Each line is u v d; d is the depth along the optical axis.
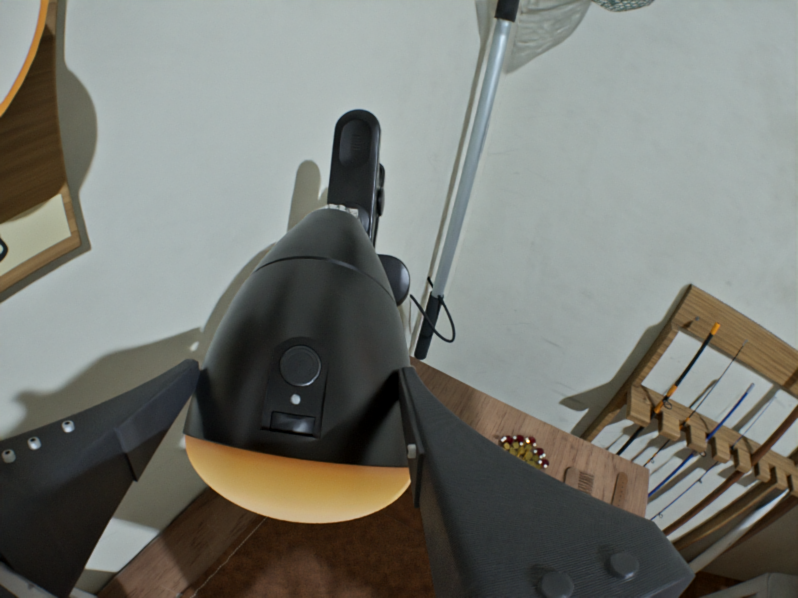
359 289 0.114
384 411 0.099
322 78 0.233
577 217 0.666
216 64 0.156
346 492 0.085
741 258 0.508
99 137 0.119
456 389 0.464
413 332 0.767
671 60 0.430
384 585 0.257
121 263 0.159
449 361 1.011
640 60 0.462
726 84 0.390
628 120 0.529
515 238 0.756
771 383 0.543
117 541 0.200
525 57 0.565
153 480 0.232
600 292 0.709
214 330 0.250
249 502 0.084
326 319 0.102
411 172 0.435
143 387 0.078
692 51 0.398
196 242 0.204
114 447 0.057
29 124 0.077
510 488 0.052
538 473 0.055
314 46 0.210
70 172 0.113
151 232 0.171
